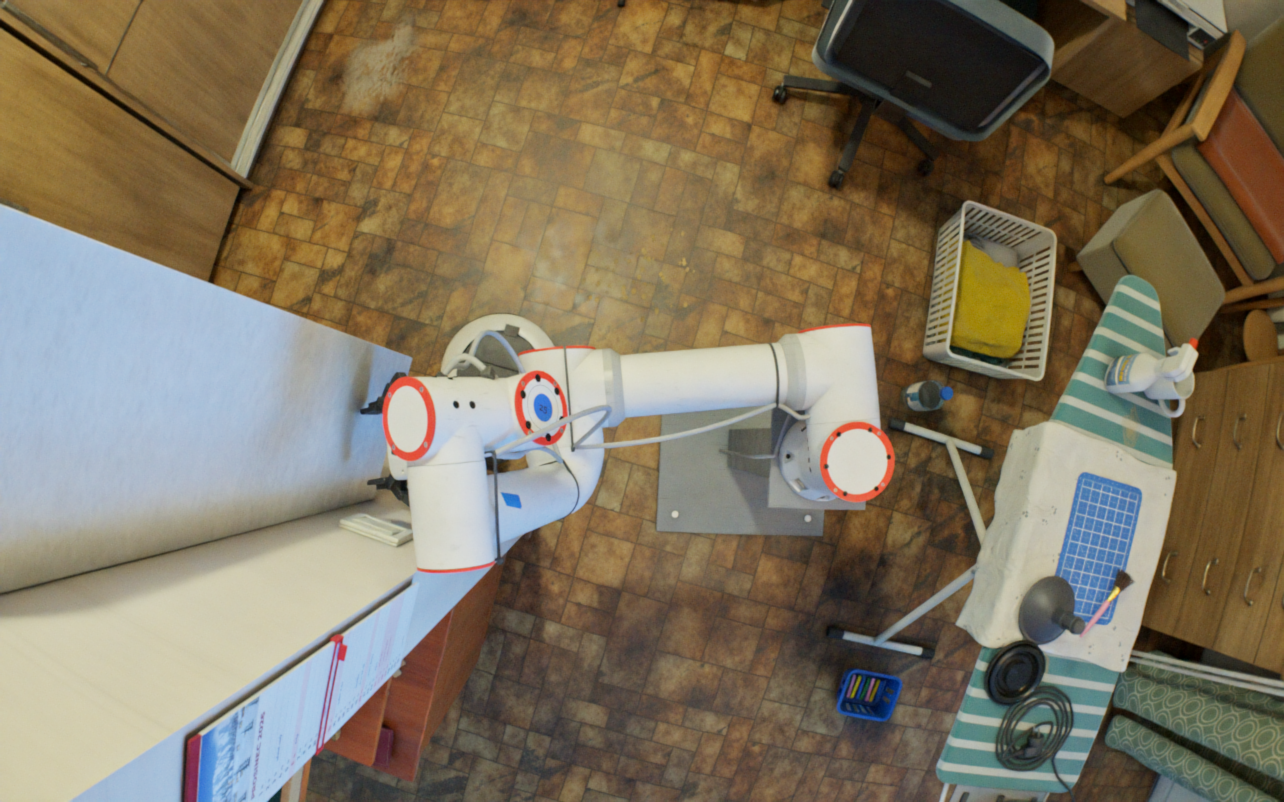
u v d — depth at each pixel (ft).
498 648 6.734
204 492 1.954
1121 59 5.773
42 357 1.128
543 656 6.731
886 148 6.907
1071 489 3.834
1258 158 5.417
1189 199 5.952
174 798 0.995
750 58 6.941
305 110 6.929
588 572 6.760
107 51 4.109
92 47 3.924
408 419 2.266
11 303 0.998
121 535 1.542
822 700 6.710
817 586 6.753
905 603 6.744
